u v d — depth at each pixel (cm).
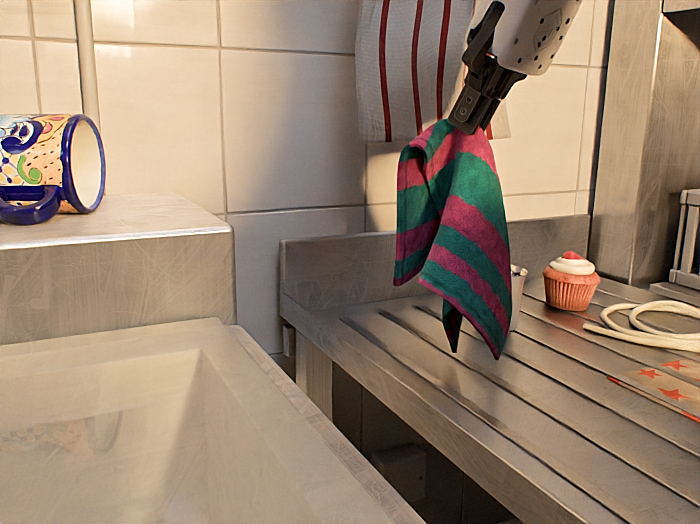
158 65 73.7
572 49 100.4
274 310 87.1
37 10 67.2
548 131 101.9
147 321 53.4
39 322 49.6
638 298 93.4
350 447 36.5
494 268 62.1
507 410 58.4
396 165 90.7
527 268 101.9
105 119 72.4
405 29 74.8
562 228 103.4
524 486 42.8
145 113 74.2
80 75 70.3
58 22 68.3
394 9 74.1
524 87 97.9
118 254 51.1
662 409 58.9
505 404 59.6
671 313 86.0
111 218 57.5
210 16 75.1
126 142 74.0
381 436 100.1
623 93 99.6
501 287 63.4
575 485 46.8
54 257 49.1
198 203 79.3
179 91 75.4
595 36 101.9
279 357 89.0
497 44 54.4
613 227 103.8
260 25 77.9
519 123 98.9
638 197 99.1
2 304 48.2
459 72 78.8
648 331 78.2
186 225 54.6
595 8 100.7
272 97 80.5
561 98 101.6
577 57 101.2
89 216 58.4
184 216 59.0
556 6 55.0
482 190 61.2
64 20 68.5
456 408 58.7
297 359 83.7
